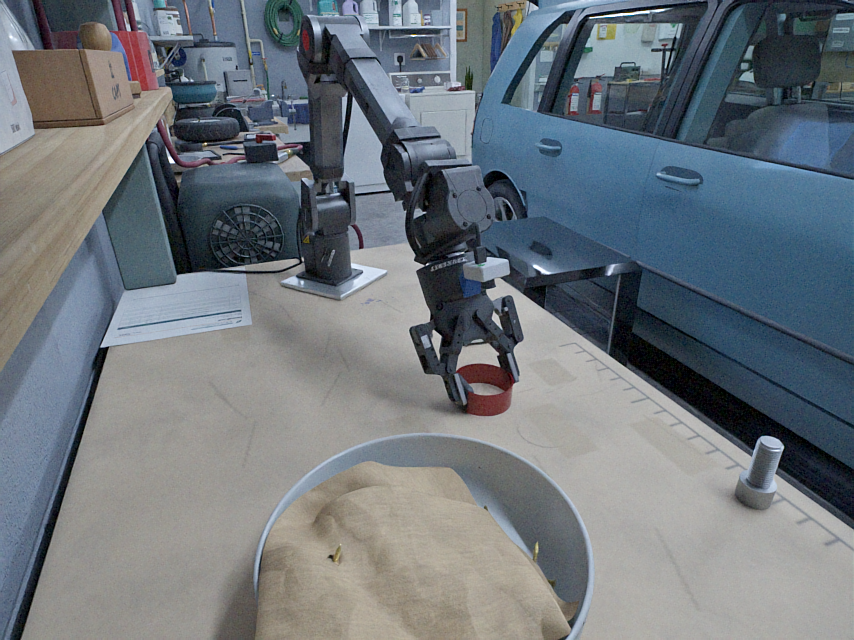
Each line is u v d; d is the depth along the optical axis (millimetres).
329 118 849
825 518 480
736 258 1673
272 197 1174
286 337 814
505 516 475
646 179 1974
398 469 466
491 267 556
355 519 393
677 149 1846
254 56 5203
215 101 4264
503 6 6958
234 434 606
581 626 330
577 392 666
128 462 567
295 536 395
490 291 955
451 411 636
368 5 5142
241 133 2436
